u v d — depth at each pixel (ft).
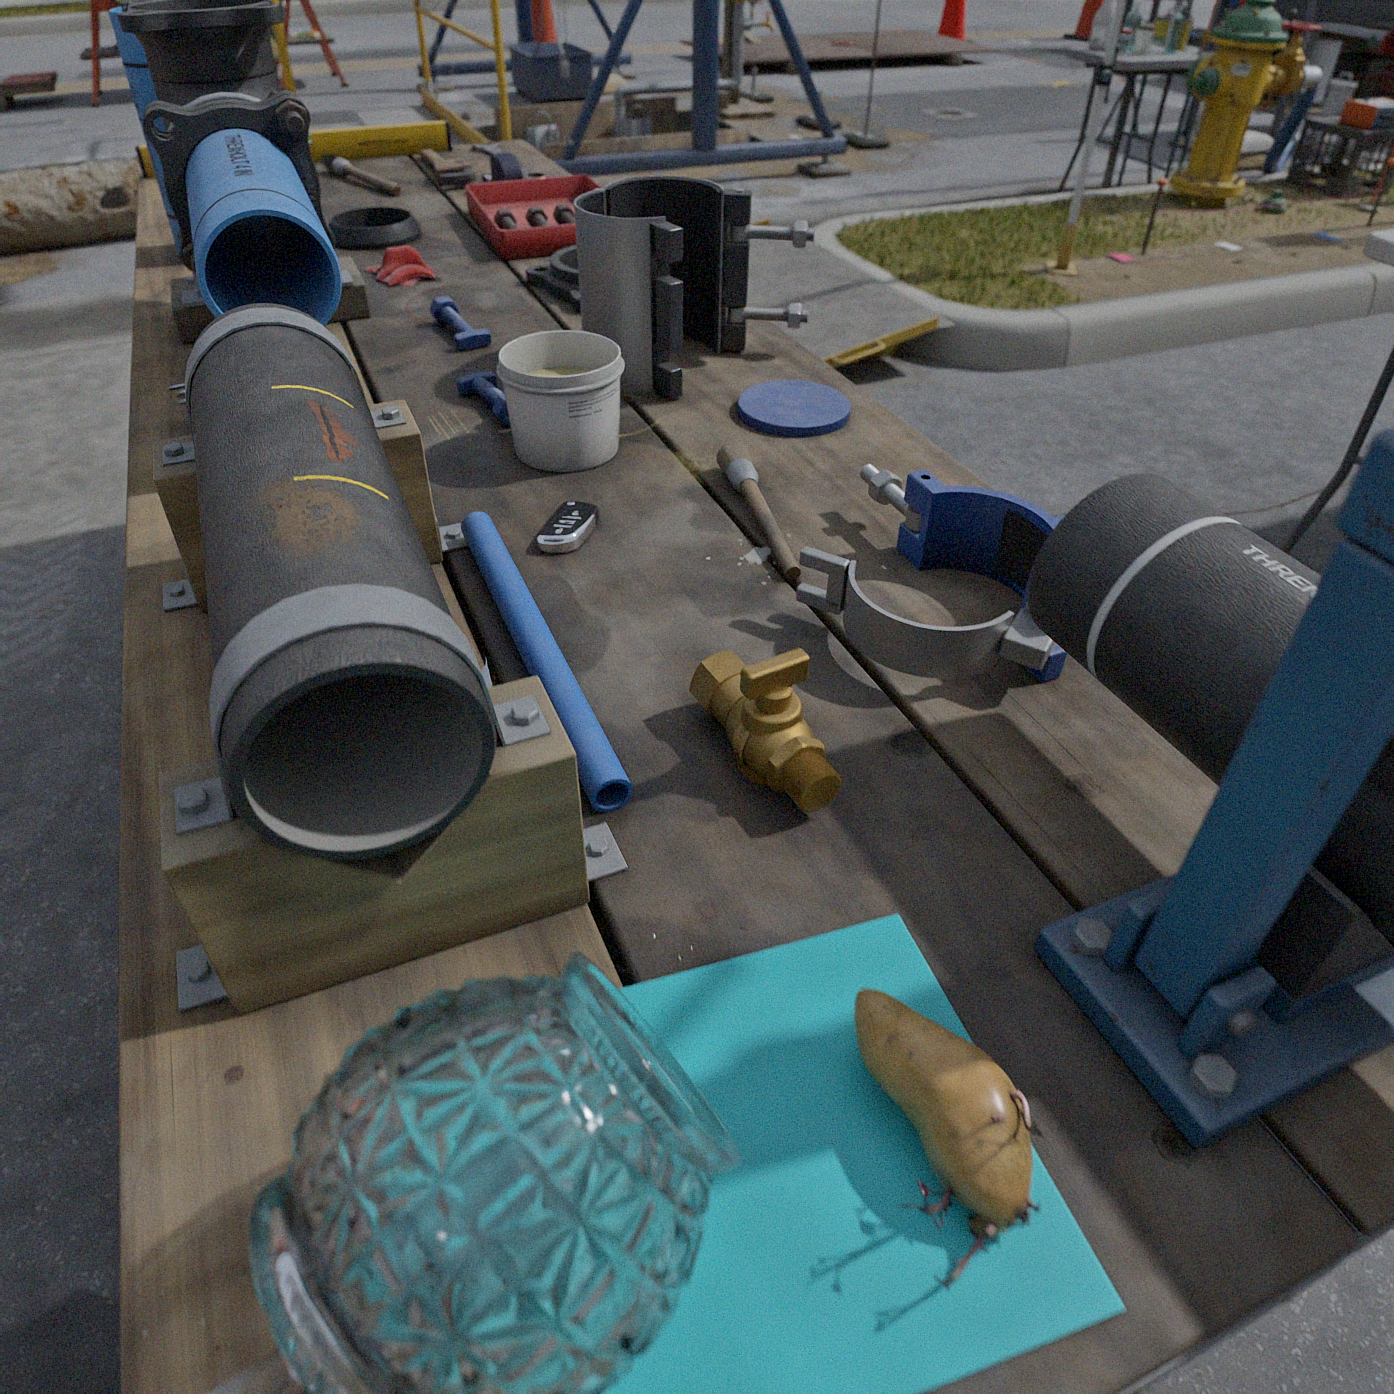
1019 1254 1.448
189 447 2.515
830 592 2.569
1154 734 2.332
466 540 2.860
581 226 3.481
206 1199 1.500
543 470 3.289
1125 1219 1.493
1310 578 1.712
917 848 2.058
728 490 3.197
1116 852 2.053
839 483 3.242
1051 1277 1.423
